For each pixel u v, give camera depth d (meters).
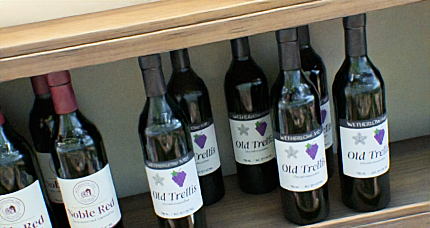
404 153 0.997
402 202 0.854
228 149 1.009
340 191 0.910
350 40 0.769
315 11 0.695
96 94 0.940
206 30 0.684
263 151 0.907
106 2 0.891
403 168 0.949
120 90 0.944
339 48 0.972
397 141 1.044
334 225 0.809
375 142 0.799
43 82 0.842
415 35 0.983
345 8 0.699
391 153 1.004
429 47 0.994
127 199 0.999
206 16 0.679
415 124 1.043
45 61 0.671
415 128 1.046
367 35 0.970
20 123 0.940
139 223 0.916
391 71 1.000
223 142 1.003
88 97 0.940
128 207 0.972
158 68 0.743
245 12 0.684
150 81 0.744
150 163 0.773
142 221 0.920
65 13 0.889
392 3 0.705
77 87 0.932
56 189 0.882
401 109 1.029
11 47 0.661
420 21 0.975
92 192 0.767
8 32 0.828
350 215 0.842
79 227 0.786
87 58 0.676
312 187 0.808
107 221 0.790
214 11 0.679
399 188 0.892
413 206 0.817
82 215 0.776
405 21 0.971
